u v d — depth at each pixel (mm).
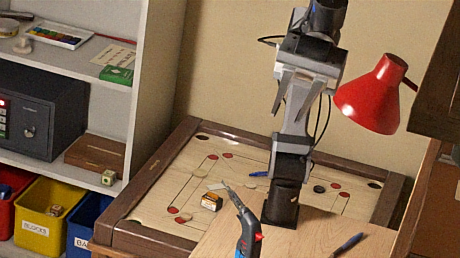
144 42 2669
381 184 2884
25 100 2917
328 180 2860
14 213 3126
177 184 2730
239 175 2816
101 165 2961
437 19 2730
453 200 1299
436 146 1486
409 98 2849
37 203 3224
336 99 1906
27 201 3141
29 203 3160
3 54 2831
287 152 2113
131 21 2996
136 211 2587
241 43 2940
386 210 2725
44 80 3005
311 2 1787
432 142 1496
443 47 925
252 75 2971
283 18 2869
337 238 2145
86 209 3149
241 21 2912
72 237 3028
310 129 2984
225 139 2986
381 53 2821
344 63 1710
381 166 2962
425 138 2883
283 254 2066
